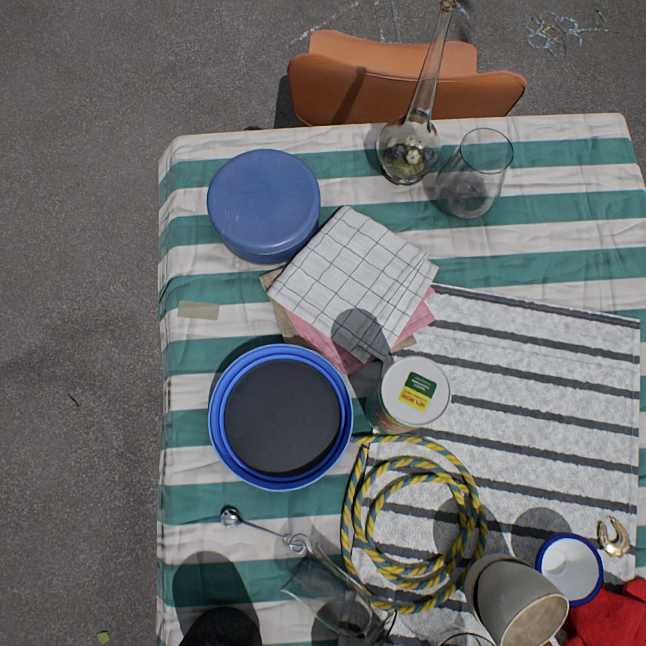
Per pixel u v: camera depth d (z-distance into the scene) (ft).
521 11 5.769
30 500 4.233
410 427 1.499
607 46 5.623
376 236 2.188
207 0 5.826
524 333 2.122
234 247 2.131
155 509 4.215
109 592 4.027
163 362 2.296
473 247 2.252
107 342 4.634
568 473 1.958
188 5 5.805
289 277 2.127
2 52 5.634
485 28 5.690
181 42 5.642
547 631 1.571
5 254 4.894
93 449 4.357
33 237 4.945
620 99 5.407
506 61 5.551
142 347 4.619
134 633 3.940
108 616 3.975
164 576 1.938
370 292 2.111
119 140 5.265
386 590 1.842
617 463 1.967
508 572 1.555
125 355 4.598
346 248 2.170
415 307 2.101
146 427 4.411
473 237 2.266
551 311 2.150
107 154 5.216
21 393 4.499
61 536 4.150
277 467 1.974
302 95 2.794
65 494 4.248
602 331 2.124
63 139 5.275
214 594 1.852
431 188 2.338
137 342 4.633
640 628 1.770
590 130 2.432
